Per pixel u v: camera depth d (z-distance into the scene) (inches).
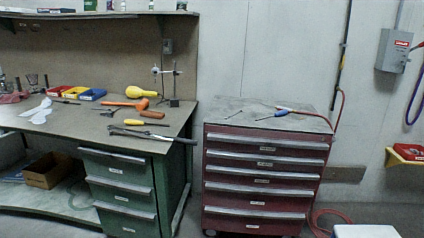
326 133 43.23
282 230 53.16
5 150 64.74
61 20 60.11
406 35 50.56
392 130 63.91
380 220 65.28
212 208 51.42
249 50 60.07
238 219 52.73
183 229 60.80
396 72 54.02
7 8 52.68
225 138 43.88
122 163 41.75
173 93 65.04
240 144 45.56
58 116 46.94
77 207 54.26
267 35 58.36
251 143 43.79
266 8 56.06
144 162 39.45
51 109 49.38
